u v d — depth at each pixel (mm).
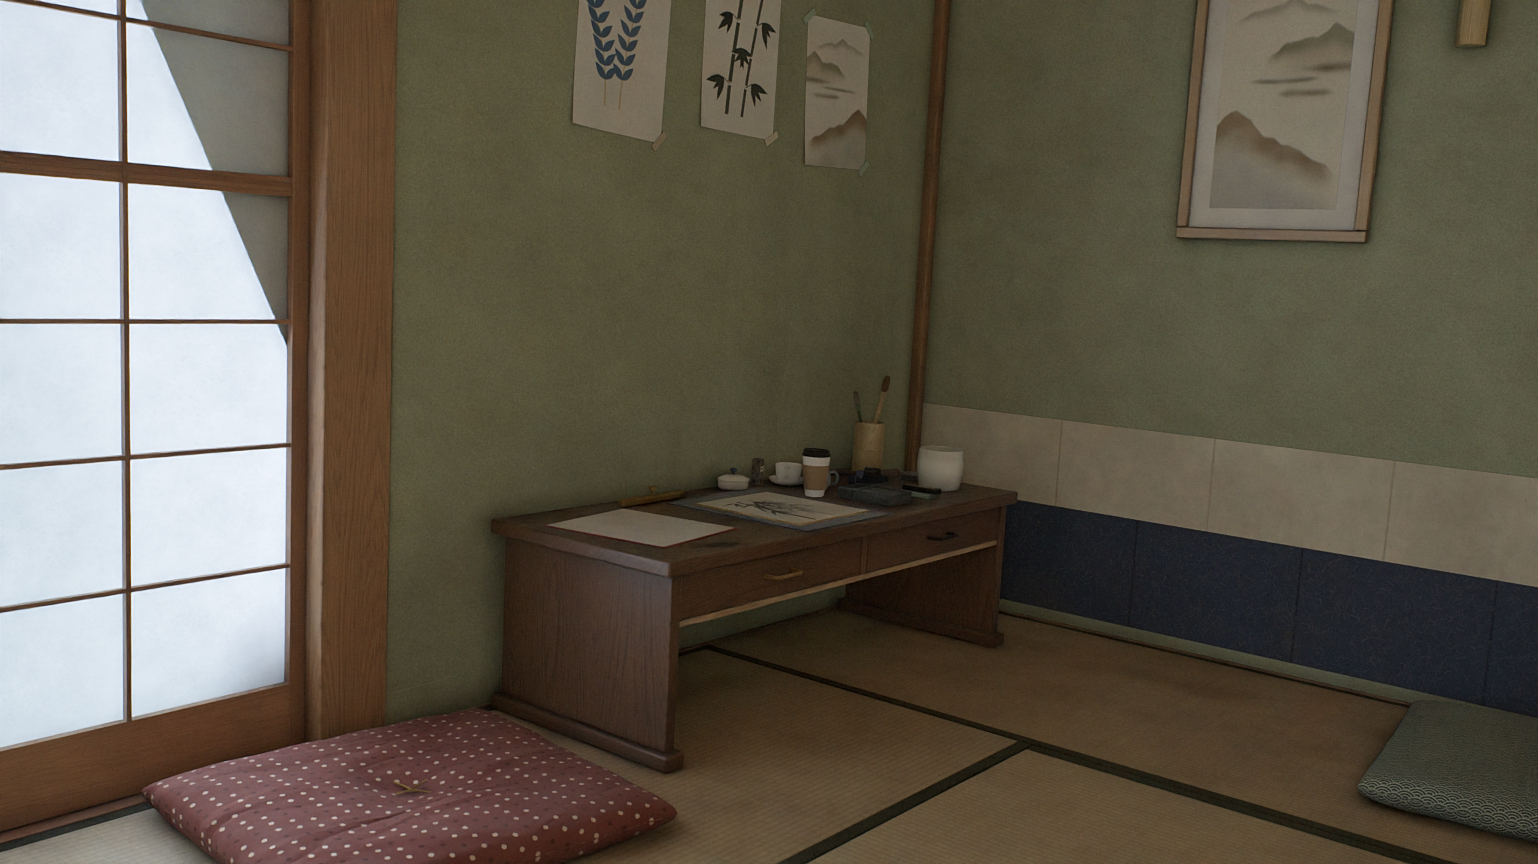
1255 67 3105
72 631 2060
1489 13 2811
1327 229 3028
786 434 3324
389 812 1983
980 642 3279
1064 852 2120
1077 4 3385
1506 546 2853
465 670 2610
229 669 2273
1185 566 3300
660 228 2887
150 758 2166
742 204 3089
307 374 2302
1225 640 3249
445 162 2431
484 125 2489
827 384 3434
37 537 2003
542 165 2609
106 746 2107
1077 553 3482
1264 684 3086
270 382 2268
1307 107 3038
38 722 2037
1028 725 2713
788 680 2924
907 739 2594
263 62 2190
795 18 3158
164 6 2055
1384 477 2997
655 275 2892
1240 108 3133
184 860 1938
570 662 2504
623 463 2884
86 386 2032
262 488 2280
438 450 2495
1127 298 3351
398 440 2423
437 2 2377
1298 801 2387
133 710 2150
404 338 2407
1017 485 3579
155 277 2094
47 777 2042
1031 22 3468
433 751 2228
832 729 2628
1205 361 3236
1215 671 3169
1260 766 2552
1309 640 3124
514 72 2529
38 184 1945
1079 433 3456
